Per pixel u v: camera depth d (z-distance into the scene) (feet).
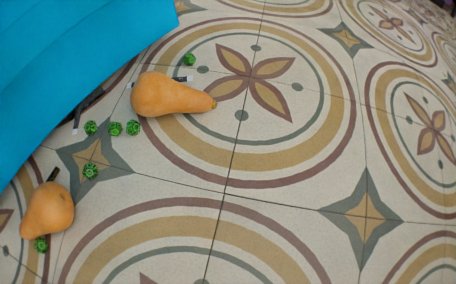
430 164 1.078
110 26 1.038
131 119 1.209
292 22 1.606
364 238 0.927
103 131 1.184
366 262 0.871
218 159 1.106
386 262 0.859
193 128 1.180
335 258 0.893
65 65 0.953
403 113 1.242
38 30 0.615
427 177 1.041
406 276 0.808
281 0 1.768
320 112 1.225
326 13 1.711
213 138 1.155
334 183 1.048
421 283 0.772
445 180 1.025
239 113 1.217
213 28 1.546
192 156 1.114
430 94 1.344
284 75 1.343
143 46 1.279
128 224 0.971
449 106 1.305
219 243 0.941
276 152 1.121
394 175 1.056
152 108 1.066
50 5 0.583
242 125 1.186
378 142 1.145
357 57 1.456
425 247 0.861
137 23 1.156
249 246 0.934
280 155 1.114
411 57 1.534
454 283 0.712
